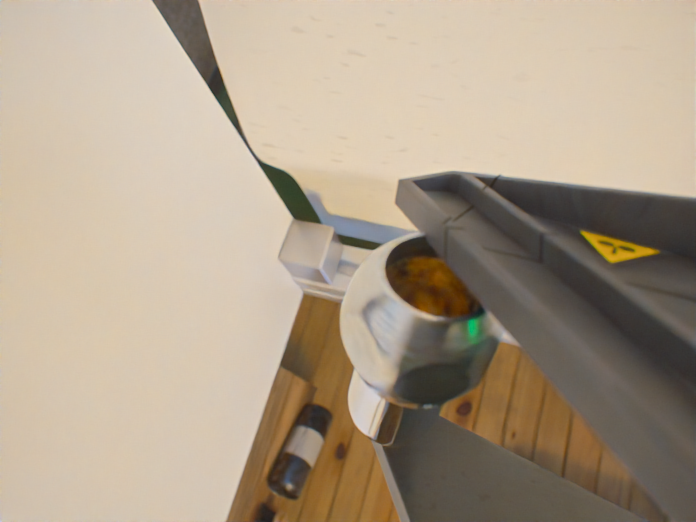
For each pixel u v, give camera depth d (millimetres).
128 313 259
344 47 251
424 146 285
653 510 1420
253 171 347
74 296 224
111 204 233
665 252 77
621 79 218
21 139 185
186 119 270
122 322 256
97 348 243
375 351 75
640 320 54
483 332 73
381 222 447
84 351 236
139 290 263
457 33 227
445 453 105
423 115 267
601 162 255
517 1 208
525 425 1559
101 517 272
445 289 89
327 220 480
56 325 218
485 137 266
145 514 310
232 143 316
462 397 1623
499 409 1589
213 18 265
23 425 212
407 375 74
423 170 303
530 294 58
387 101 268
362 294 76
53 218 205
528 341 55
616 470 1471
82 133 210
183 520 356
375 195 399
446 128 269
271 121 309
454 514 92
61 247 212
